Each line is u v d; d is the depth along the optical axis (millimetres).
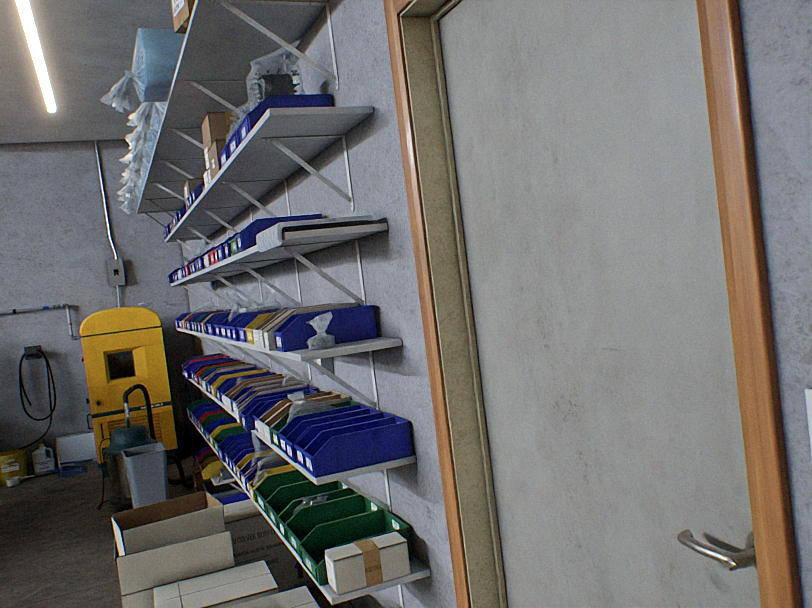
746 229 892
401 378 2083
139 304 6387
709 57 915
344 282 2463
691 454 1183
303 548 2188
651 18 1144
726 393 1099
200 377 4321
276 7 2243
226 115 3166
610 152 1273
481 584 1839
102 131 6558
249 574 2570
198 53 2573
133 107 5901
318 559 2195
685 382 1175
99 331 6092
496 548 1842
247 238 2439
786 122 841
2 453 6452
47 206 6692
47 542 4515
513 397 1695
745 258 900
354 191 2253
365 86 2055
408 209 1884
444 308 1811
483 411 1833
